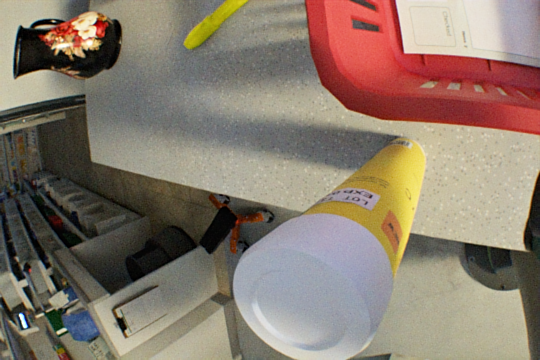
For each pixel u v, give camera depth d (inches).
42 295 59.44
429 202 6.27
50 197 120.59
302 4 6.72
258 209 57.62
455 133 5.49
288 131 8.11
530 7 2.97
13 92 26.89
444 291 38.81
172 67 10.14
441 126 5.66
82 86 37.57
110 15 12.23
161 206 77.93
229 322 70.59
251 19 7.73
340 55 4.03
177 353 55.04
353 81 3.94
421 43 5.22
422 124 5.94
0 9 19.68
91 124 15.83
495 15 3.75
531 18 3.09
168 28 9.79
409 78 4.88
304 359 1.98
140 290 51.66
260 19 7.57
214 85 9.20
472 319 35.68
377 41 5.13
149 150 12.28
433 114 3.34
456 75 4.99
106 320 44.23
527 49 3.50
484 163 5.17
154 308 53.51
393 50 5.70
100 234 74.10
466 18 4.28
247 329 71.61
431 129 5.83
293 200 8.61
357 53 4.42
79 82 36.90
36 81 30.03
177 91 10.29
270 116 8.31
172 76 10.27
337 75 4.01
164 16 9.78
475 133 5.16
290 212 53.42
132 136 12.91
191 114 10.15
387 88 3.95
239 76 8.55
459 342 37.61
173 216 75.63
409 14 5.12
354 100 3.98
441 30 4.80
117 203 96.26
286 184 8.61
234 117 9.07
